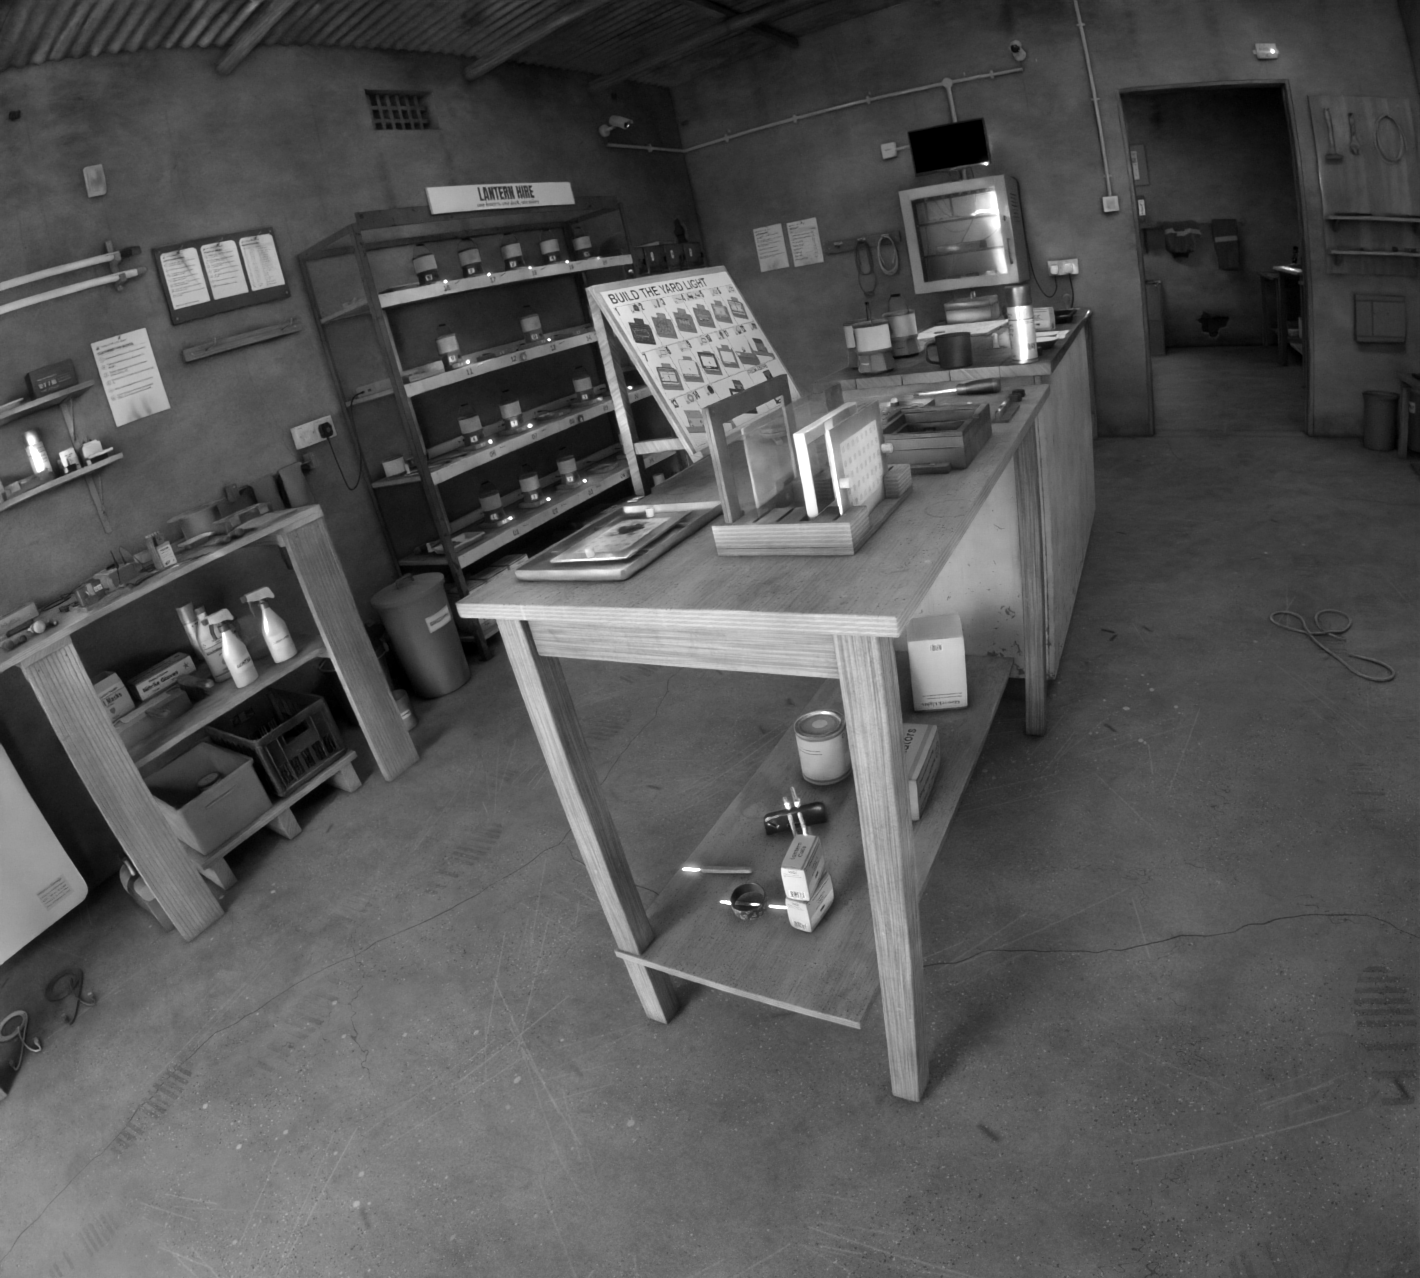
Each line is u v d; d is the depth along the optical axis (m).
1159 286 6.500
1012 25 3.459
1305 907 1.206
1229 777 1.586
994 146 3.875
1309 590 2.232
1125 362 4.110
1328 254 3.190
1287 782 1.511
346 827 2.192
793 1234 0.948
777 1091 1.185
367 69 2.716
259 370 2.557
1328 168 2.967
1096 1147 0.950
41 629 1.540
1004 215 3.668
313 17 2.236
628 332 1.176
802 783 1.633
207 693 2.026
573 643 0.997
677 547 1.014
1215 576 2.477
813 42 4.020
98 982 1.665
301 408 2.729
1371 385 3.399
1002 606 1.969
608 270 3.980
